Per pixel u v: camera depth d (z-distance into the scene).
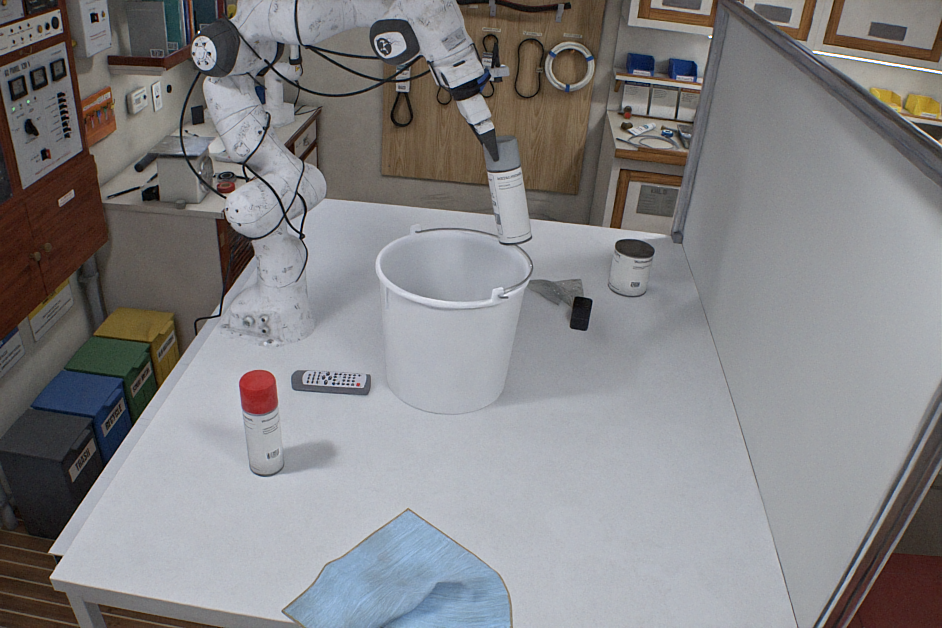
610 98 3.482
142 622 2.039
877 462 0.970
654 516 1.341
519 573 1.215
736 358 1.660
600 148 3.630
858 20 2.882
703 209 2.095
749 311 1.603
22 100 2.001
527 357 1.743
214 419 1.482
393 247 1.565
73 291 2.590
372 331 1.791
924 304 0.895
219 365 1.634
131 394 2.452
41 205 2.145
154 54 2.662
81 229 2.385
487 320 1.425
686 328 1.900
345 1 1.377
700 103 2.113
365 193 3.883
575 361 1.743
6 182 1.984
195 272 2.703
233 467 1.373
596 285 2.057
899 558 1.267
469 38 1.265
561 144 3.625
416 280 1.659
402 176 3.798
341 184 3.868
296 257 1.642
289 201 1.560
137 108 2.826
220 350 1.682
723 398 1.658
